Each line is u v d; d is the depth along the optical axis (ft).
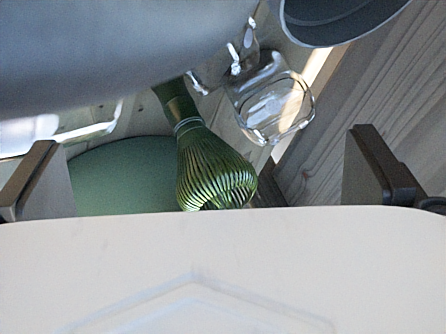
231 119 1.676
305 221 0.291
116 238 0.285
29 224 0.303
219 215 0.300
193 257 0.266
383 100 1.673
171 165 1.479
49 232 0.295
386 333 0.218
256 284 0.246
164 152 1.513
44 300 0.245
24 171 0.446
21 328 0.230
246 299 0.242
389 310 0.230
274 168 2.351
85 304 0.240
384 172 0.415
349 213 0.297
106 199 1.372
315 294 0.239
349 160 0.500
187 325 0.230
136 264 0.264
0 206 0.397
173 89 1.302
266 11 1.314
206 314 0.235
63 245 0.283
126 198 1.366
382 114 1.688
